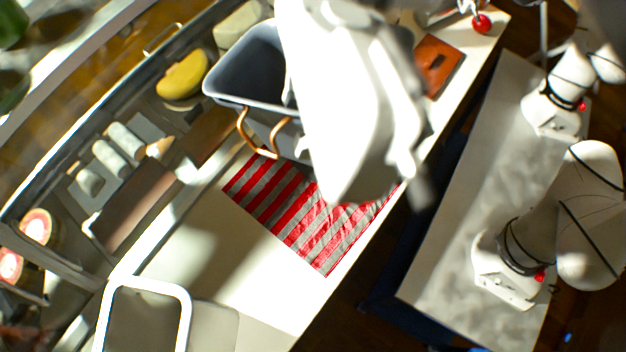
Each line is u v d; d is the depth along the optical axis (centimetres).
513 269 63.3
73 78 191.4
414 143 14.2
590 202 41.0
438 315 70.8
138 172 75.7
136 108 96.1
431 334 116.7
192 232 61.2
